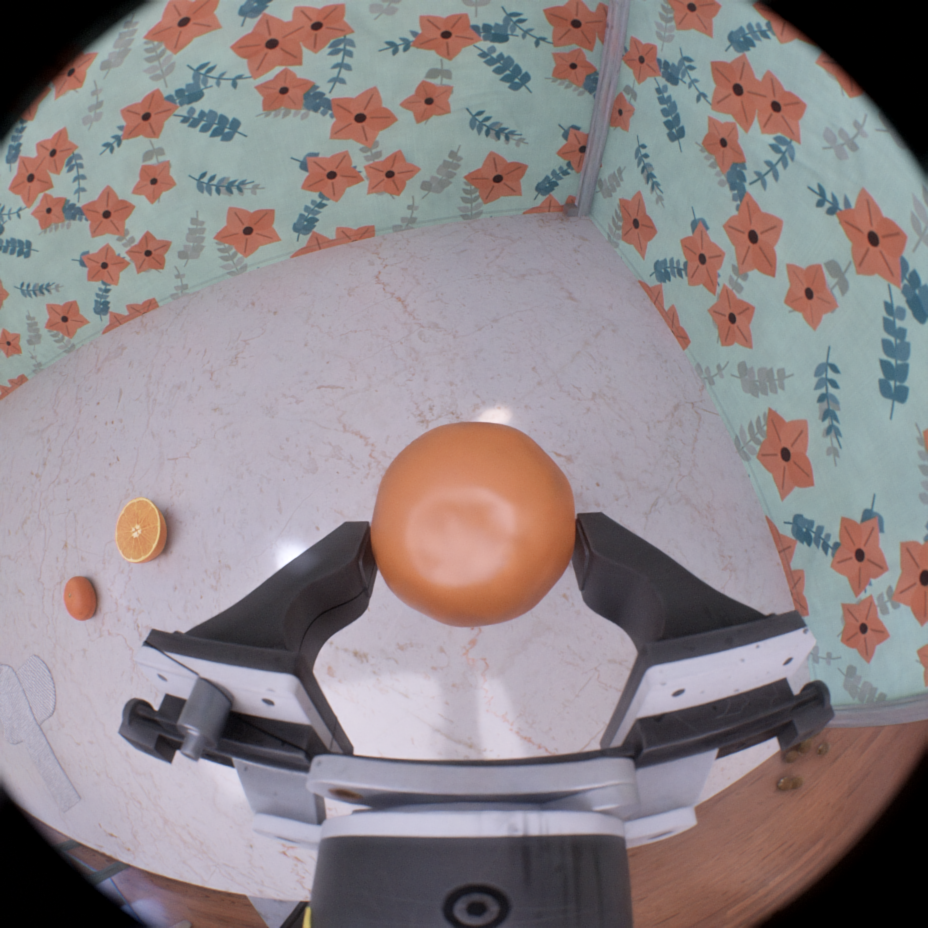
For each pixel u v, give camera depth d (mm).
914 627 177
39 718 285
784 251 281
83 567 385
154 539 373
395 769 56
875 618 235
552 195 584
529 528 113
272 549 403
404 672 359
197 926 555
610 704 342
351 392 474
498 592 114
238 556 400
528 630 373
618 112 416
